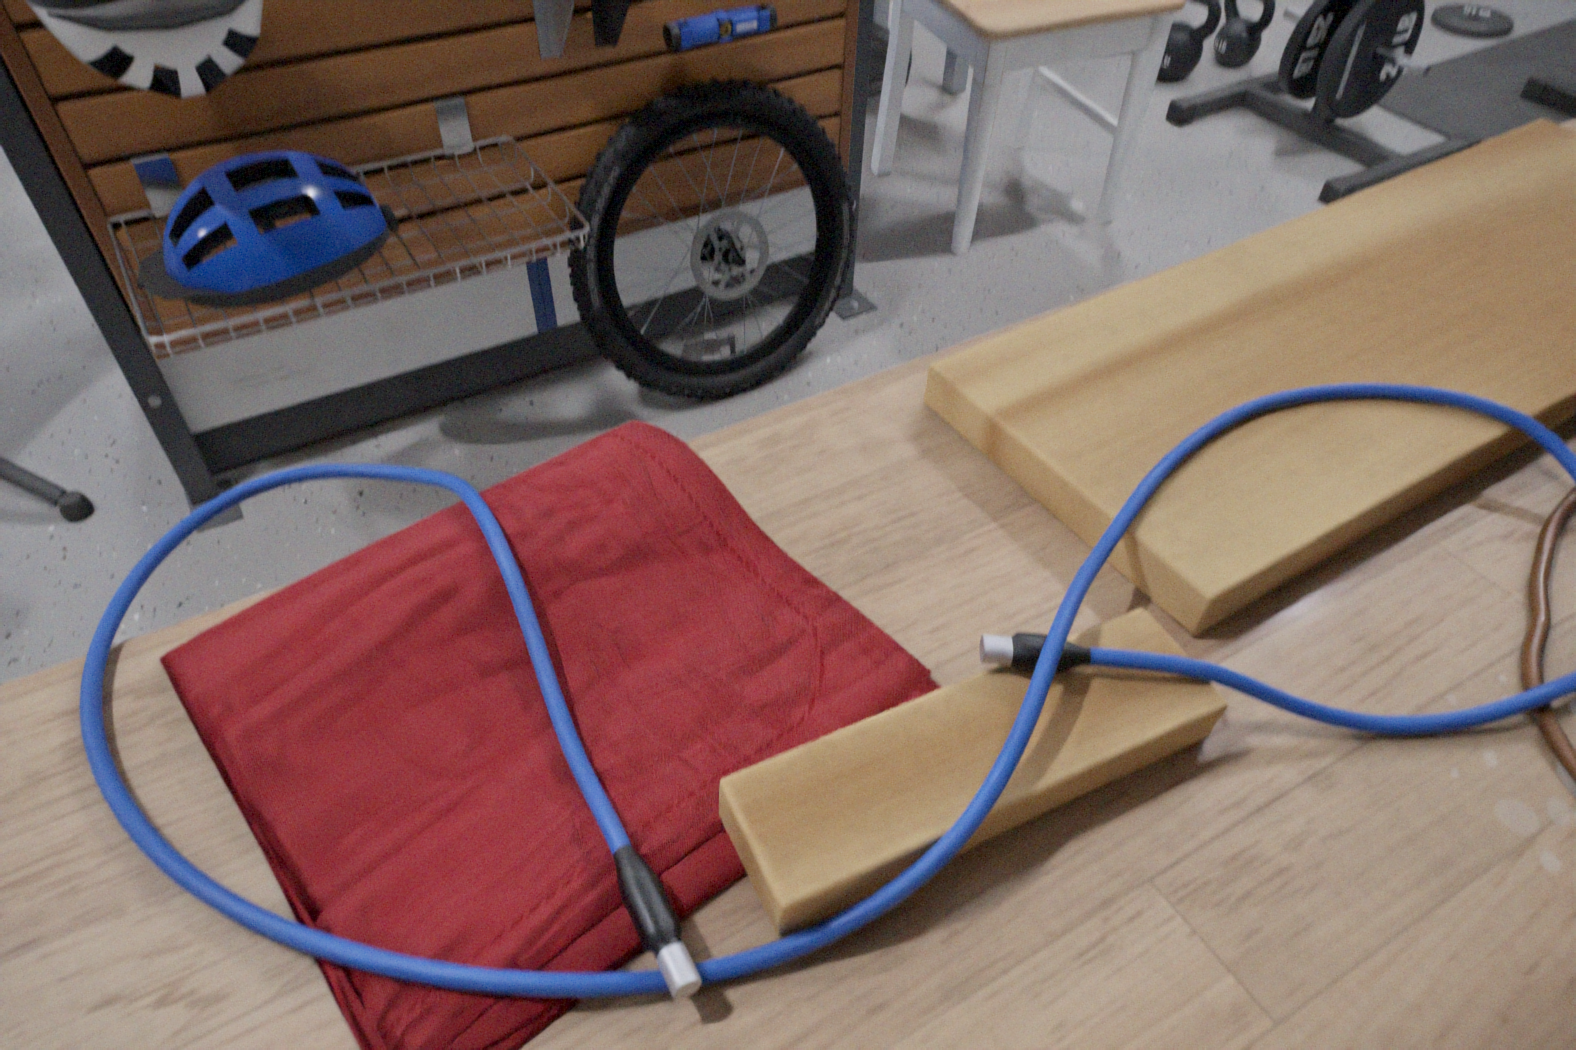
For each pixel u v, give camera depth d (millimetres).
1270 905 282
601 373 1904
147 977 263
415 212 1513
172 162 1321
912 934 274
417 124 1440
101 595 1520
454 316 1715
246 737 298
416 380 1775
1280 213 2351
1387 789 307
